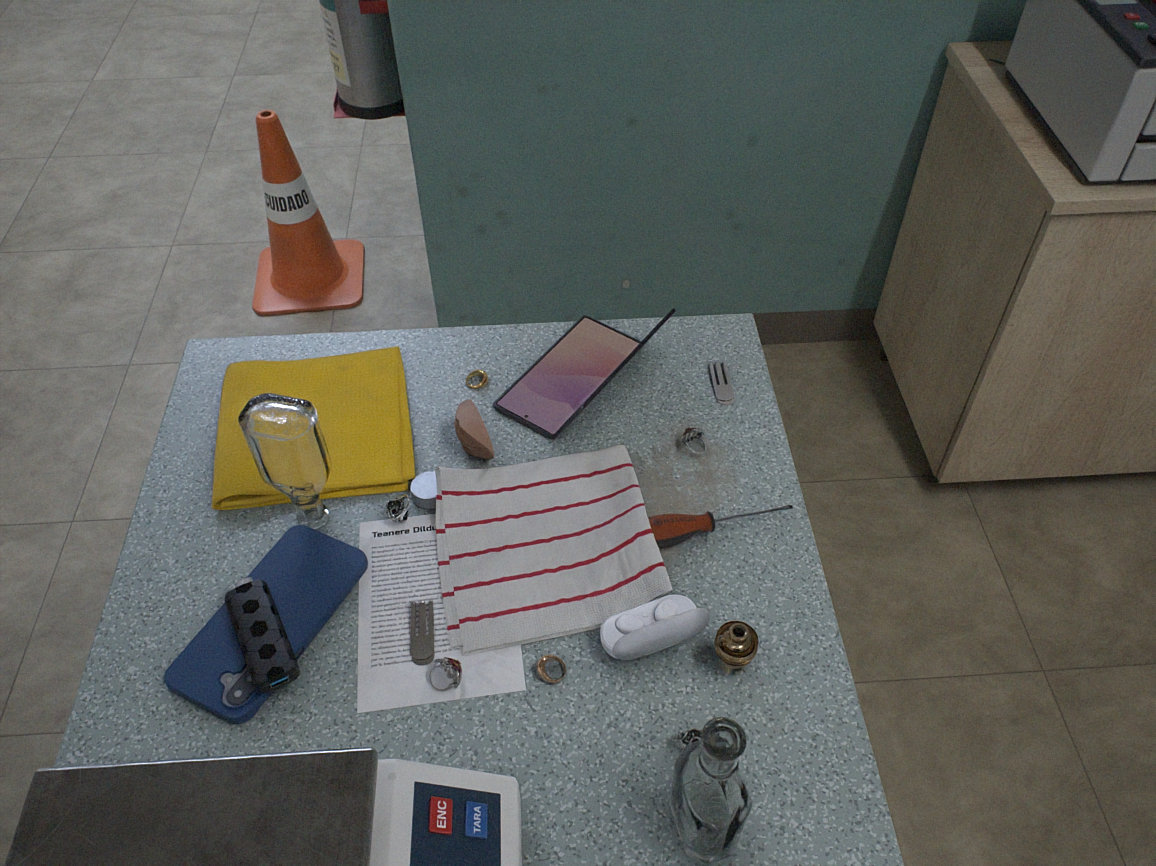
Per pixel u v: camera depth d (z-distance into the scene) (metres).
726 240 2.072
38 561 1.894
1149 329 1.644
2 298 2.428
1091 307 1.596
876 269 2.159
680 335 0.995
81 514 1.971
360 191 2.738
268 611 0.744
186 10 3.507
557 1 1.668
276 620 0.739
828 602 0.781
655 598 0.765
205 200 2.710
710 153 1.911
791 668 0.741
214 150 2.883
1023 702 1.691
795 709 0.719
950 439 1.857
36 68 3.220
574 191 1.955
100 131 2.955
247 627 0.734
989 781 1.597
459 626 0.762
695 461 0.881
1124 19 1.358
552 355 0.967
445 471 0.846
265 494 0.840
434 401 0.933
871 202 2.023
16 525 1.953
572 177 1.930
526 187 1.940
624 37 1.723
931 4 1.716
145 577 0.798
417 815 0.593
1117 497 1.996
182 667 0.731
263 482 0.848
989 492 2.006
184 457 0.885
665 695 0.726
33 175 2.795
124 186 2.757
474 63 1.740
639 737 0.704
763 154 1.920
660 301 2.187
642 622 0.737
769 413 0.921
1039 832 1.542
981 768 1.612
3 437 2.113
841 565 1.884
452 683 0.728
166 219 2.650
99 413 2.161
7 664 1.744
